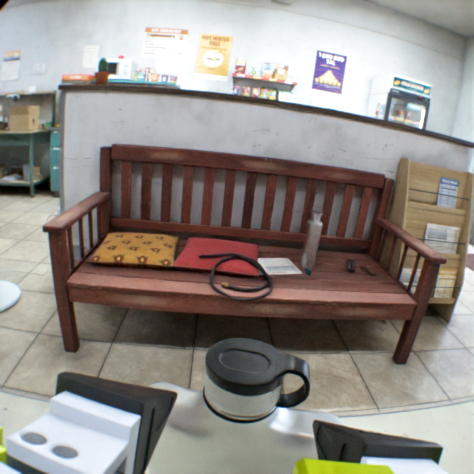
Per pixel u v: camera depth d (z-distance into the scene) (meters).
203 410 0.159
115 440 0.068
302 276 1.661
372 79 4.202
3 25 3.179
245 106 1.782
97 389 0.079
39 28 3.334
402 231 1.797
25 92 3.588
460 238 2.088
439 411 0.394
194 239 1.790
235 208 1.978
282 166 1.850
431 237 2.038
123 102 1.674
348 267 1.802
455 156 2.052
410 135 1.964
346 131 1.907
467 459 0.316
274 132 1.855
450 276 2.081
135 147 1.698
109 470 0.057
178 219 1.951
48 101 3.722
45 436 0.058
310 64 4.083
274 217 2.031
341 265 1.872
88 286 1.278
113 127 1.712
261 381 0.142
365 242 2.093
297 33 3.916
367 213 2.036
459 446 0.336
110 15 3.476
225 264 1.542
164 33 3.682
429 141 1.993
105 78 1.641
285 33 3.898
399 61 4.196
